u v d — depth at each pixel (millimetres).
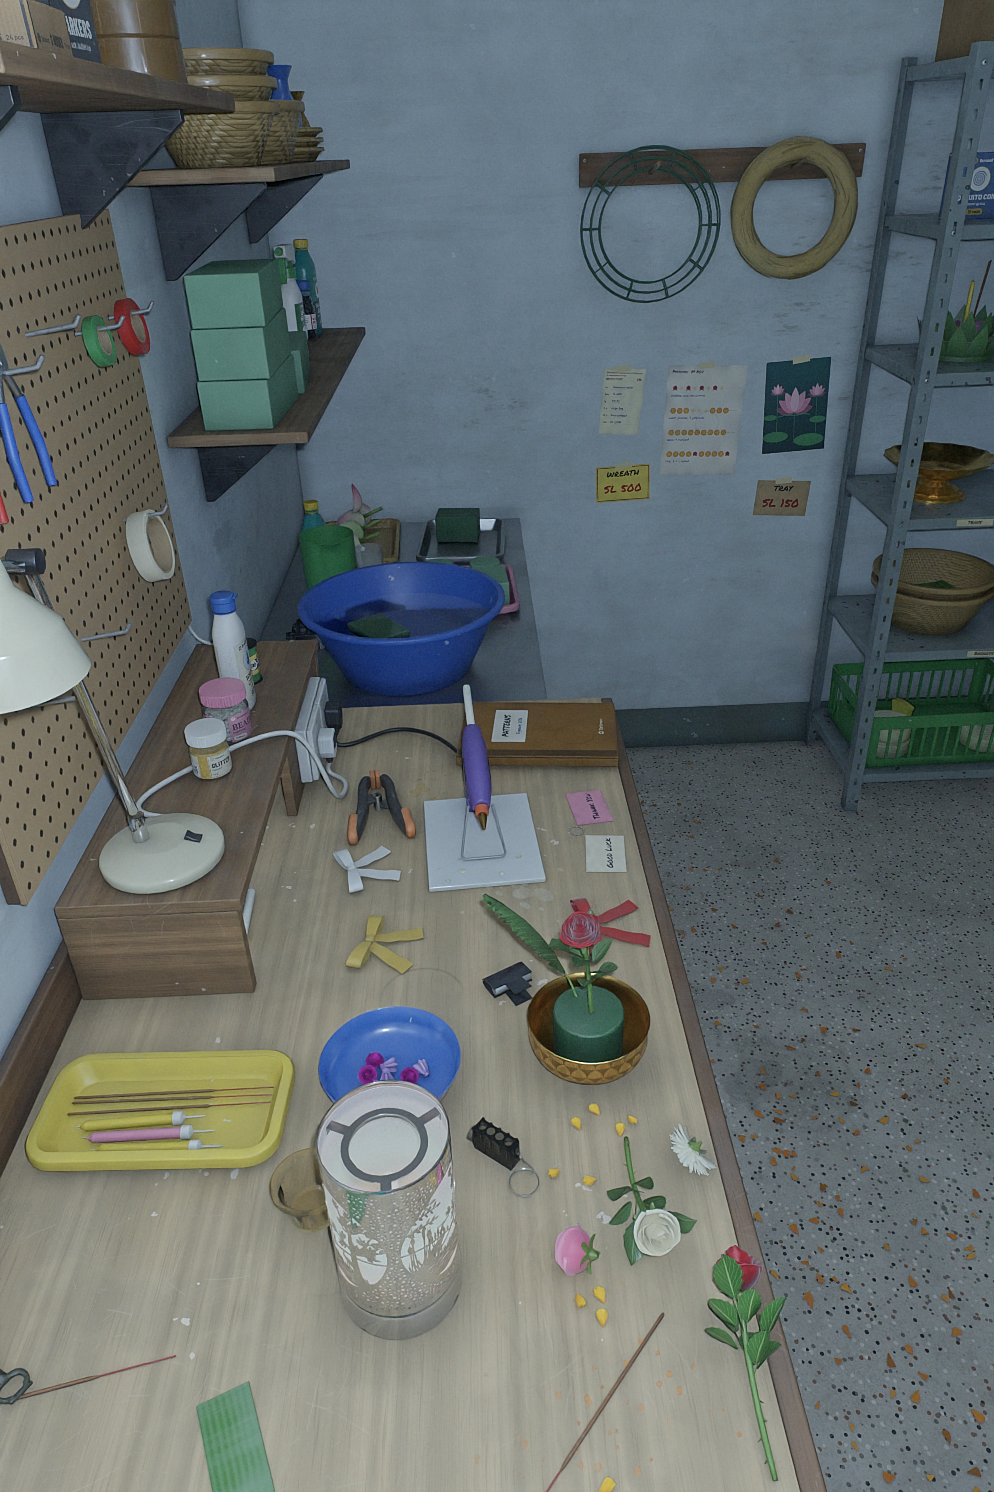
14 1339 811
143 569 1303
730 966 2364
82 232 1217
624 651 3063
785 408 2711
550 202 2447
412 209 2445
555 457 2759
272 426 1595
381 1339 801
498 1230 878
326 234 2467
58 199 1205
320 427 2698
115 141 1174
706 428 2731
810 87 2346
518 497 2812
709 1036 2181
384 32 2268
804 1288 1699
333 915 1247
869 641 2652
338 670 2020
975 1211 1811
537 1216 889
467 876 1295
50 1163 928
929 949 2394
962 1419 1522
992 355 2412
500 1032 1074
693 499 2830
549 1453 728
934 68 2171
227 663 1378
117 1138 959
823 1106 2016
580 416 2705
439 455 2746
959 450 2653
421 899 1269
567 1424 744
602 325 2592
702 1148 943
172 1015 1110
